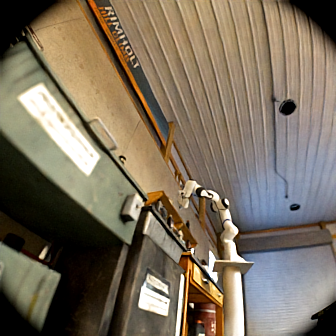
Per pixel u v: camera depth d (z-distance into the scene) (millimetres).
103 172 679
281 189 4758
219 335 2001
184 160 4399
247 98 3162
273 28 2336
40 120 469
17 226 821
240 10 2247
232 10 2252
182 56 2814
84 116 614
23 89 428
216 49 2678
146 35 2636
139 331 659
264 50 2581
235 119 3501
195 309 2456
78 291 768
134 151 2032
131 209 725
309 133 3462
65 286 810
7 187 545
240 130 3639
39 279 468
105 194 668
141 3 2319
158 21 2482
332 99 2906
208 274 1723
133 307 664
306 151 3795
